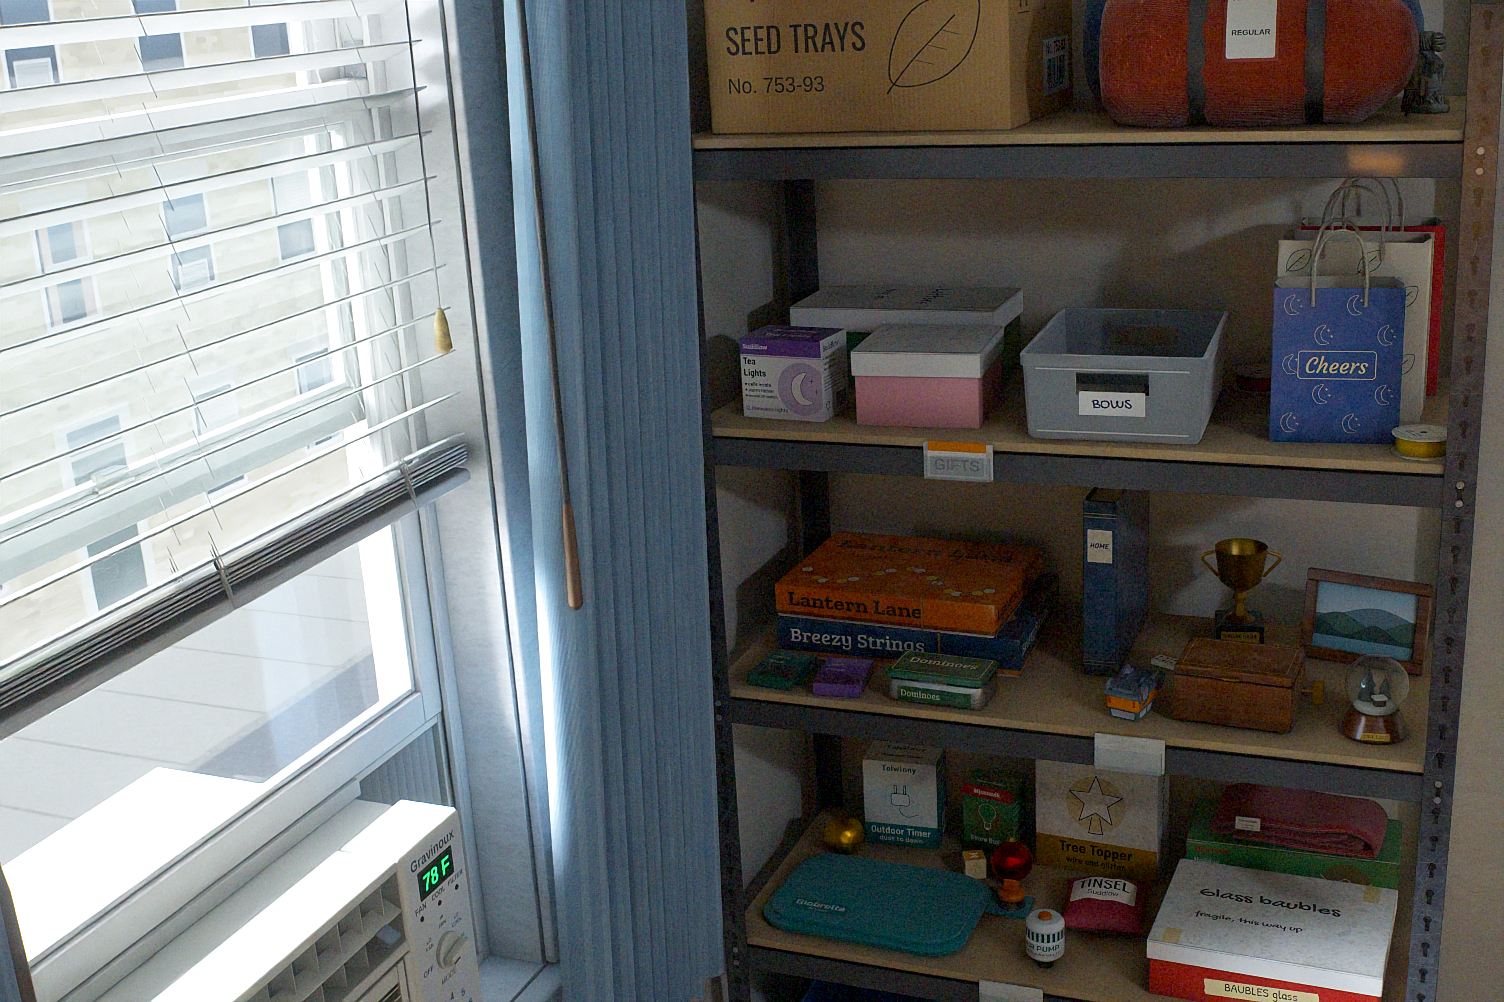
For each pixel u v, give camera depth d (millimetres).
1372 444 2044
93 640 1385
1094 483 2115
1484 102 1816
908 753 2742
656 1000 2163
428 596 1971
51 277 1330
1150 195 2448
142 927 1556
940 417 2222
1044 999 2364
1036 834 2662
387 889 1727
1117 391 2330
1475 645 2463
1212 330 2304
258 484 1570
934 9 2064
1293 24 1891
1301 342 2033
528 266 1747
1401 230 2184
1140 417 2094
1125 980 2361
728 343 2518
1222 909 2358
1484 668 2467
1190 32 1929
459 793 2041
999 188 2528
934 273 2606
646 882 2071
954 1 2052
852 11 2105
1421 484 1965
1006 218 2538
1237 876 2439
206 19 1489
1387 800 2582
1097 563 2325
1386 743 2118
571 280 1755
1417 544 2452
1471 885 2571
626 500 1919
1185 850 2734
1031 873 2653
